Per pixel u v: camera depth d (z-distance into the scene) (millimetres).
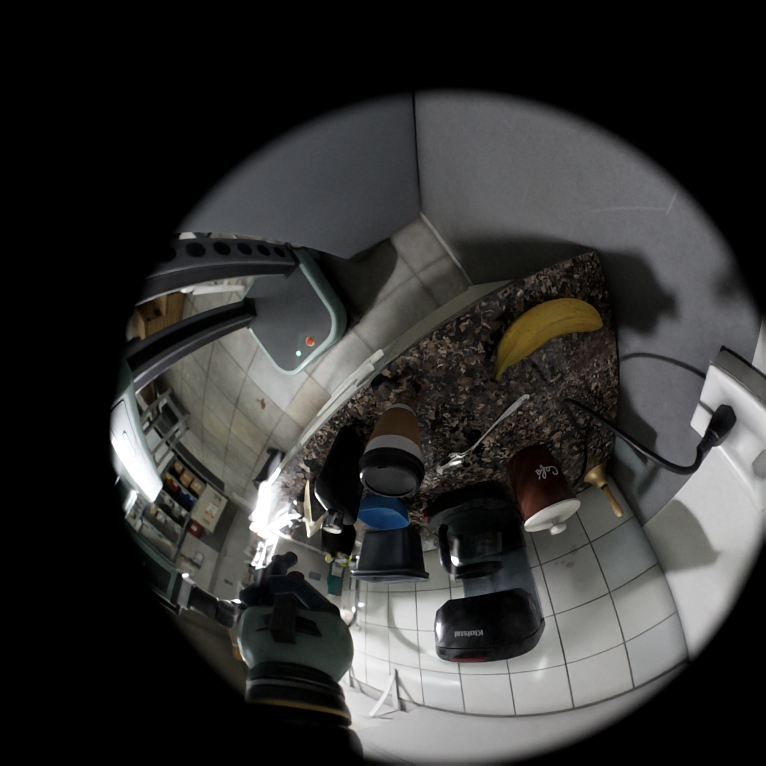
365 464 154
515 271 357
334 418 242
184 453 1203
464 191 220
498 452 315
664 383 140
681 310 70
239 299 576
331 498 176
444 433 278
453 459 310
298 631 51
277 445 1344
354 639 456
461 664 286
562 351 210
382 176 199
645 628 122
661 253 53
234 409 1037
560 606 301
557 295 165
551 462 280
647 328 129
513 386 239
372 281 758
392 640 417
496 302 172
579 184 62
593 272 141
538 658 221
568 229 135
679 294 62
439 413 255
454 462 312
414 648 372
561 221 132
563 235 151
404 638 411
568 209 106
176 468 1073
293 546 648
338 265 665
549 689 135
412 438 186
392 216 443
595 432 315
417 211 498
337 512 185
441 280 800
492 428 267
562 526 224
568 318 150
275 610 51
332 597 592
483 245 386
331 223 281
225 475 1576
